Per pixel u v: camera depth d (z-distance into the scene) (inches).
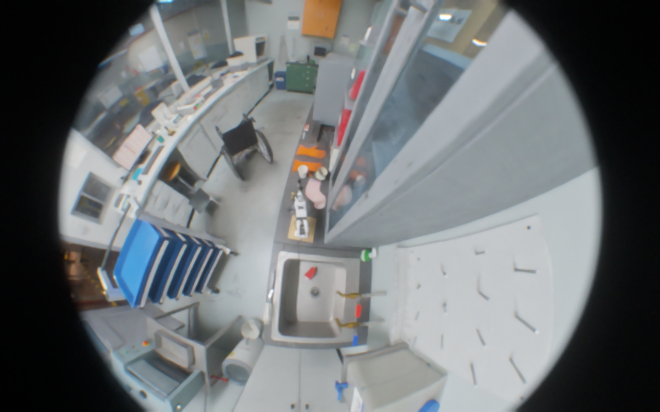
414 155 5.38
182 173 58.69
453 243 12.80
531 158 2.14
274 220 67.81
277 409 11.34
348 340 25.42
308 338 24.28
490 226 8.67
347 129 22.74
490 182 4.51
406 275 20.21
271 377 21.42
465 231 11.74
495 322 5.05
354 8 44.49
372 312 28.25
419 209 8.92
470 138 3.04
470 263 9.94
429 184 5.88
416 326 14.33
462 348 6.73
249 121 49.97
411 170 5.59
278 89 118.71
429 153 4.43
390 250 27.49
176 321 32.94
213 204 63.01
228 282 51.44
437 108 3.72
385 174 8.08
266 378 20.52
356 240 23.99
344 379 11.18
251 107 92.24
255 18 46.28
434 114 3.93
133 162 22.70
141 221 18.31
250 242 61.16
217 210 62.49
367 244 28.71
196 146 49.92
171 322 30.07
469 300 8.65
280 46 76.58
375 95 10.28
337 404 14.75
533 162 2.21
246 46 54.74
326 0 37.10
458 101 2.71
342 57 32.57
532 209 4.48
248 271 55.94
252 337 39.87
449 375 6.17
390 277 25.32
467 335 7.04
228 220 62.23
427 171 5.12
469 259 10.19
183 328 34.00
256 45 66.41
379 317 24.88
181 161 47.89
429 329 12.03
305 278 37.40
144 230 18.33
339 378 24.49
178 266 28.73
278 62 95.68
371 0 35.37
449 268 12.55
